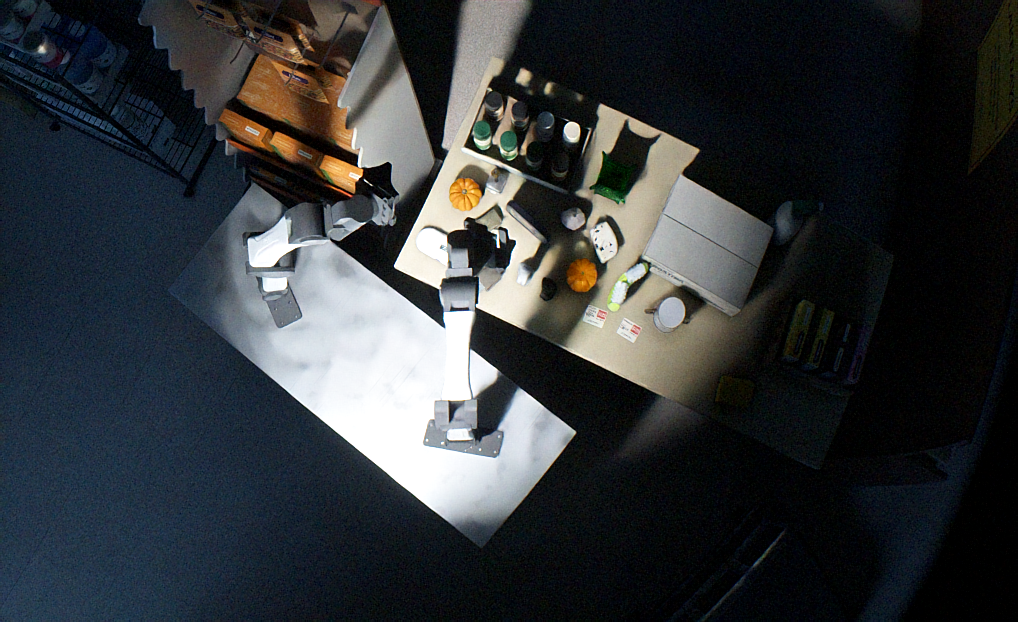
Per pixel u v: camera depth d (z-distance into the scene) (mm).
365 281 2403
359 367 2340
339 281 2430
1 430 3407
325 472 2926
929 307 1587
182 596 2961
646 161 2122
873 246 1750
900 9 2439
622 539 2447
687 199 1942
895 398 1613
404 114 2469
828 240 1828
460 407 1840
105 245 3478
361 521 2826
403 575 2709
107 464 3217
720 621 1959
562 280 2130
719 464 2379
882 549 1864
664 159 2102
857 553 1941
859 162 2418
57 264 3528
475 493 2116
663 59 2866
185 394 3193
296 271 2483
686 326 1956
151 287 3362
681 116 2786
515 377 2780
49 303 3492
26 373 3440
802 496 2176
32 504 3270
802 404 1738
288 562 2870
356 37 2300
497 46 3131
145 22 2268
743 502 2288
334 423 2318
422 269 2283
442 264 2267
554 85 2280
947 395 1186
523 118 2192
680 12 2880
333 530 2851
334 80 2654
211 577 2948
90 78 2708
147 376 3265
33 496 3279
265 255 2026
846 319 1597
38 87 2852
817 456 1665
